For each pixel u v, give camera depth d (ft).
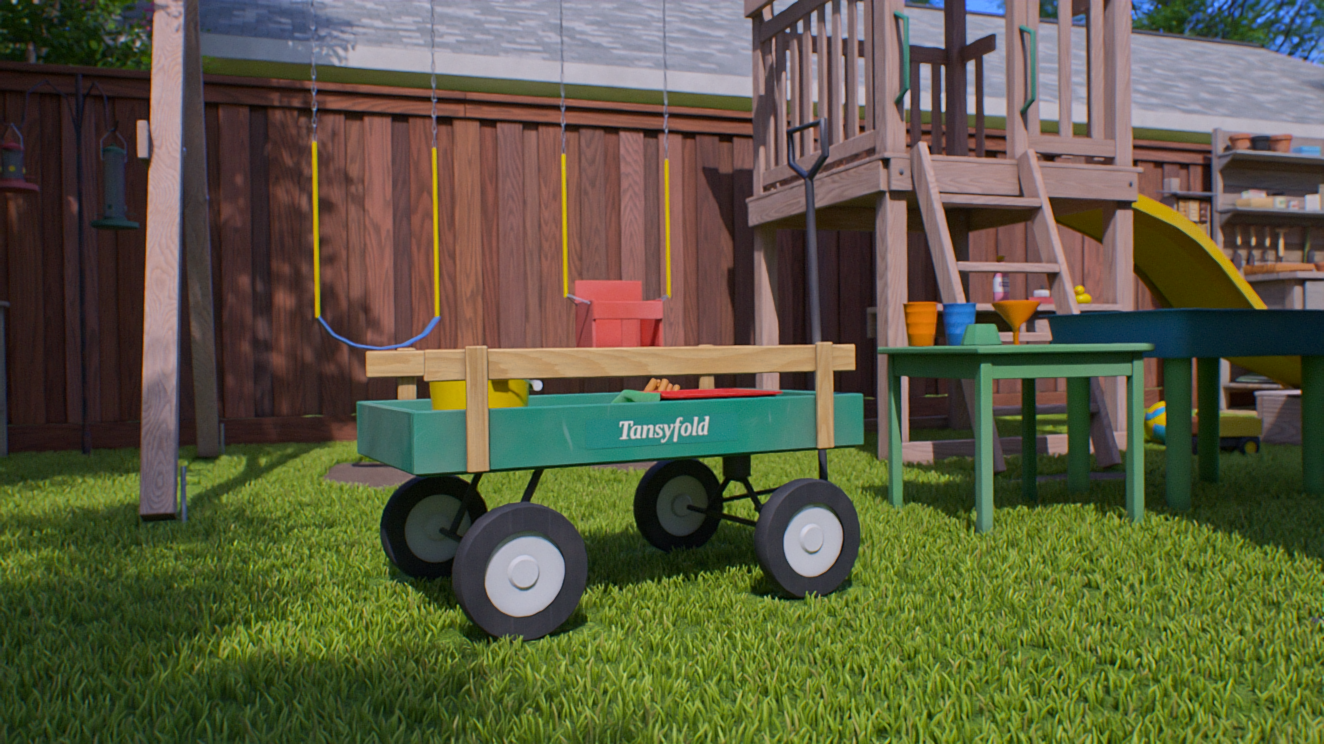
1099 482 10.930
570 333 18.897
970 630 5.315
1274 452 13.698
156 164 10.177
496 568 5.340
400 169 17.839
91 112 16.206
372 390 17.668
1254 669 4.657
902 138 13.139
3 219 15.859
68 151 16.104
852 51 13.875
